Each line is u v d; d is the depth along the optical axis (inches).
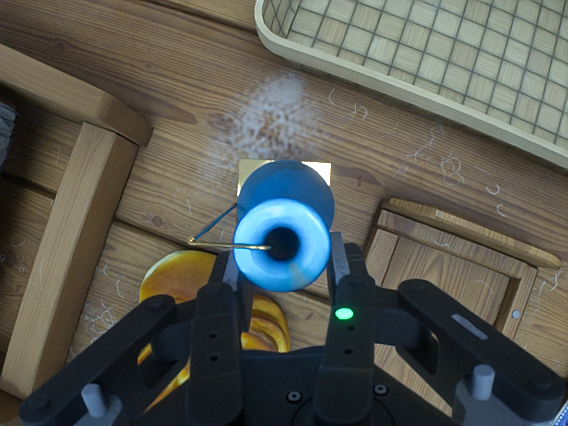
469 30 14.89
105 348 4.70
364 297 5.19
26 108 15.32
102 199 13.56
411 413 3.58
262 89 15.13
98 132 12.83
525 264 13.64
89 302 15.09
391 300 5.41
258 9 12.17
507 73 14.82
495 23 14.87
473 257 13.69
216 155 15.11
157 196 15.12
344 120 15.03
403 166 14.95
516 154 14.86
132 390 4.80
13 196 15.26
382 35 14.96
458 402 3.97
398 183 14.94
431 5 14.94
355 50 14.96
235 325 4.61
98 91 11.02
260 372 4.24
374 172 14.97
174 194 15.11
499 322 14.07
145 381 5.25
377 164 14.97
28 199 15.24
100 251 14.83
